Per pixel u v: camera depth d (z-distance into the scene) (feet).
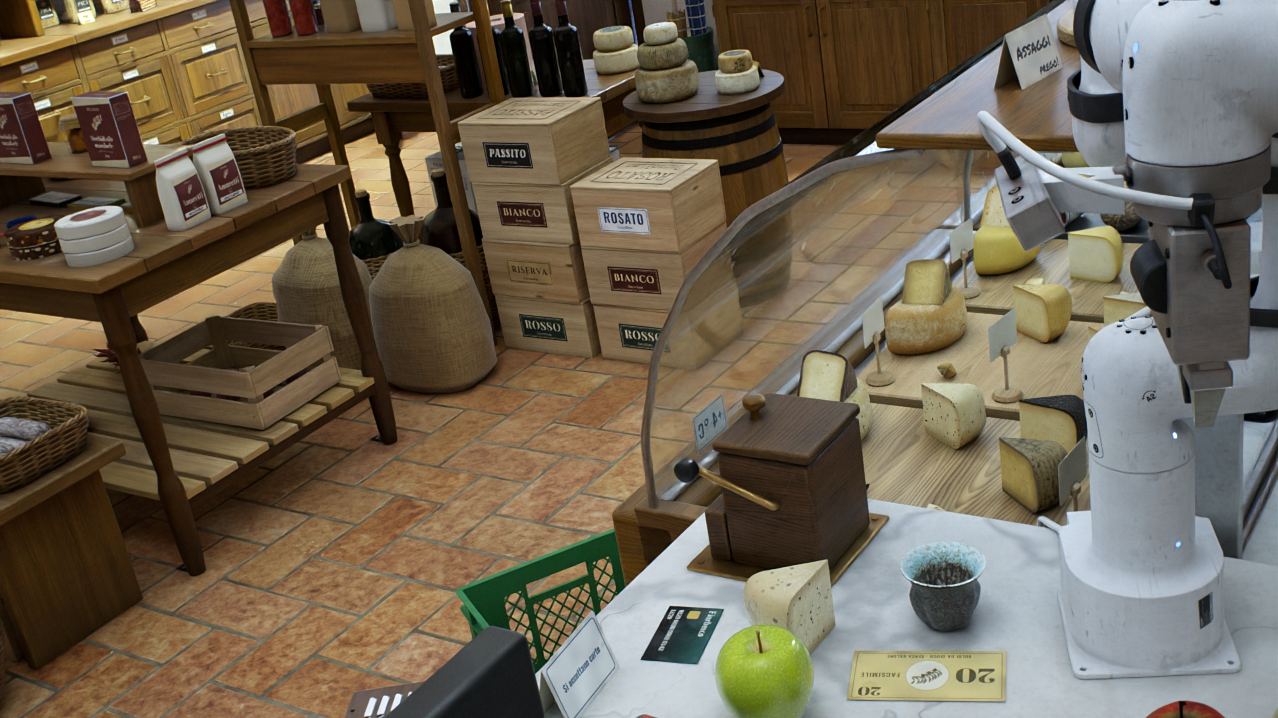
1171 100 2.578
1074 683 3.875
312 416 12.336
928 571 4.243
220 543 11.954
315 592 10.987
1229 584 4.169
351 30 14.486
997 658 4.018
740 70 14.139
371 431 13.522
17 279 10.898
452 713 2.424
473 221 15.053
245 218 11.402
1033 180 2.752
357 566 11.261
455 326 13.740
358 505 12.190
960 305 6.629
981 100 4.586
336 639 10.337
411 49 13.842
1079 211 2.759
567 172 13.676
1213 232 2.559
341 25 14.494
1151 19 2.588
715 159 14.177
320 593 10.962
